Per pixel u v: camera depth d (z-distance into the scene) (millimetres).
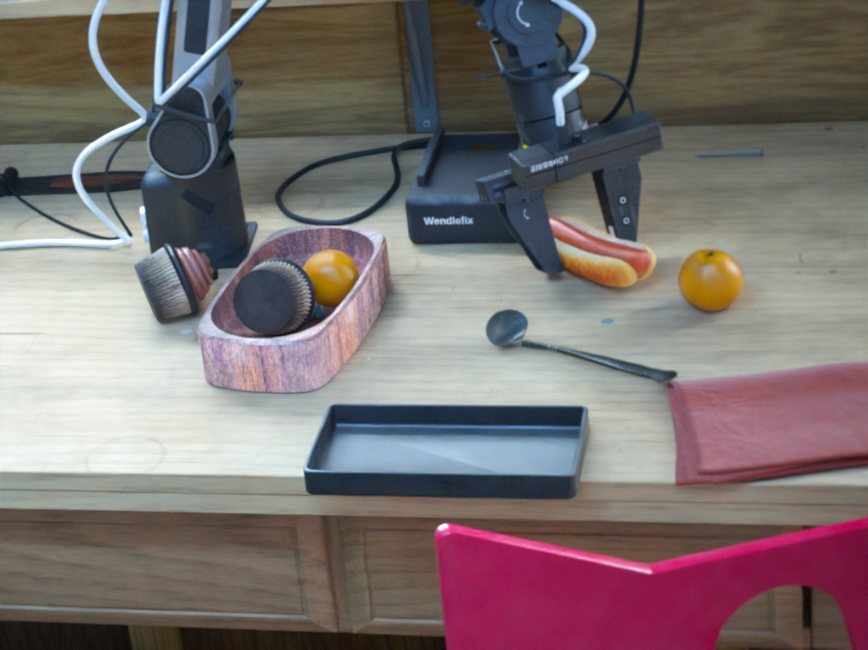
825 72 2034
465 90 2130
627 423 1613
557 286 1825
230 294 1807
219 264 1941
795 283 1774
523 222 1810
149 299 1844
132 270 1964
